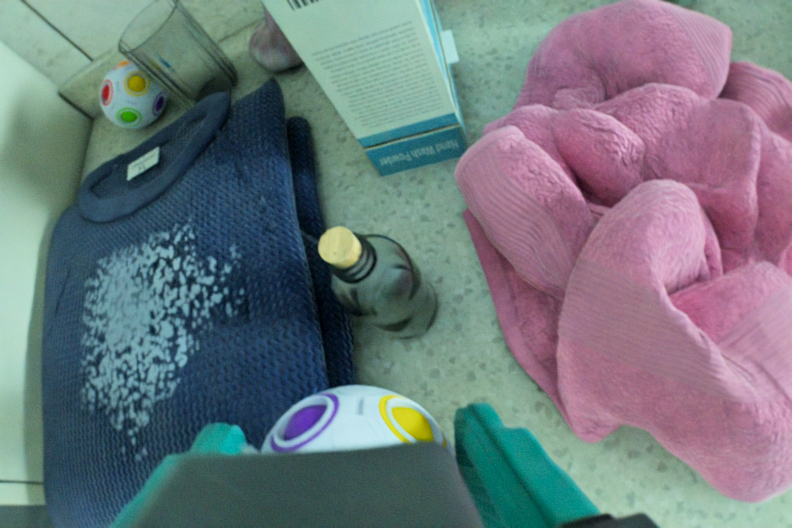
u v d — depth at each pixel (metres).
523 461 0.096
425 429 0.133
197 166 0.301
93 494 0.236
